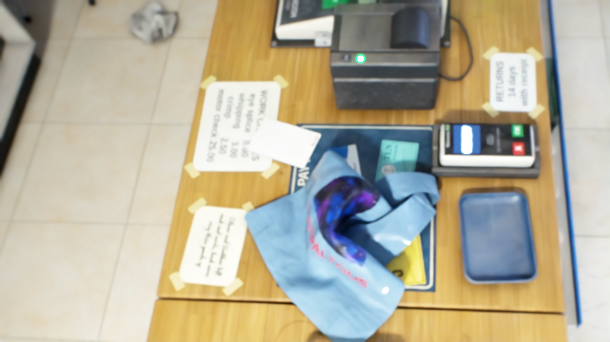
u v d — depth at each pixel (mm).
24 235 2095
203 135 1095
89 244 2062
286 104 1112
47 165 2211
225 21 1208
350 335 908
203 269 985
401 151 1051
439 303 933
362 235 945
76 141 2247
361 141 1066
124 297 1972
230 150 1078
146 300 1962
